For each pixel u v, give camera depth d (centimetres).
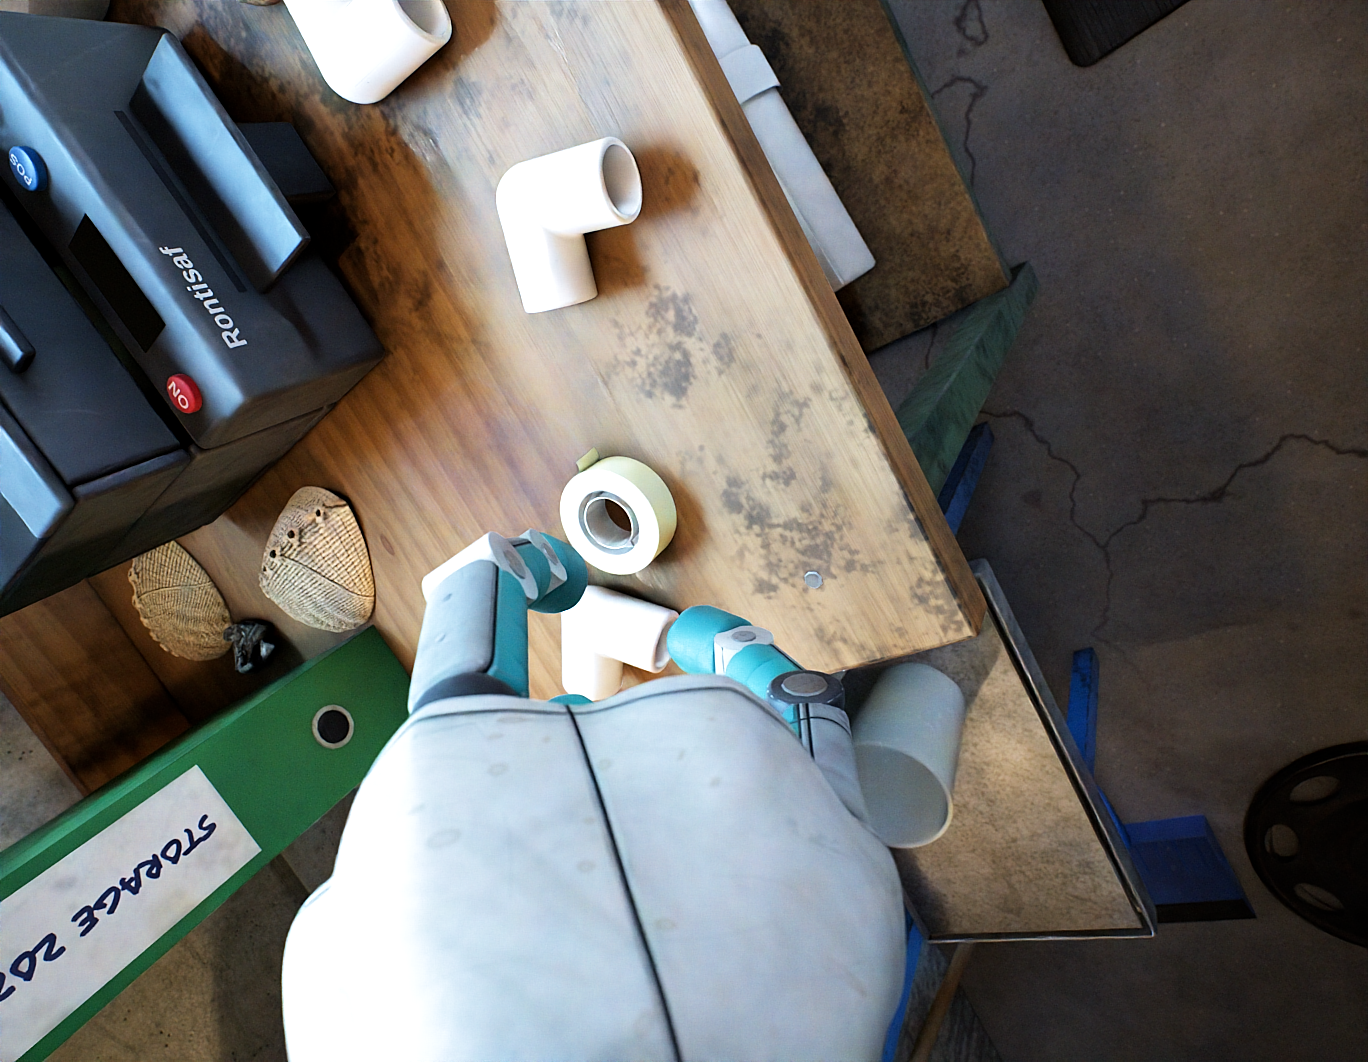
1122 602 123.3
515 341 40.2
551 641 47.8
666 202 33.9
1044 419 117.4
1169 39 94.3
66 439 35.4
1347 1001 134.3
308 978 11.3
